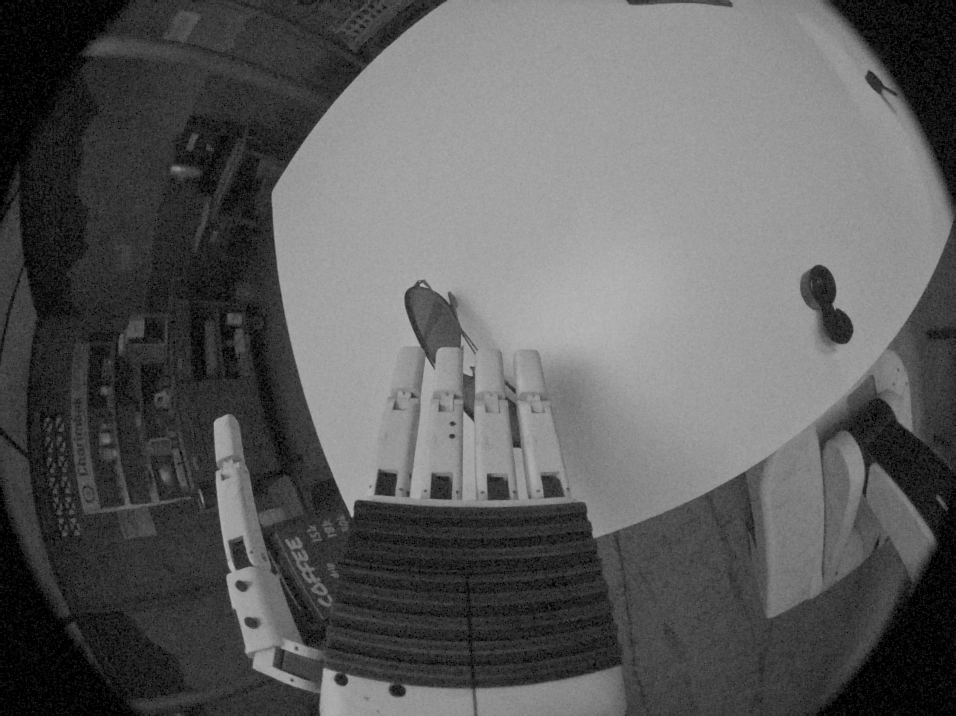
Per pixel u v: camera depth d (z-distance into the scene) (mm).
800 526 294
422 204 288
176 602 1042
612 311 202
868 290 82
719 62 121
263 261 2229
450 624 55
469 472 263
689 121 155
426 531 79
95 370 1300
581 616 55
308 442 1780
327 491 1697
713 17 99
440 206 277
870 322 83
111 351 1137
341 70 1433
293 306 425
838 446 228
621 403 200
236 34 664
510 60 232
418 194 291
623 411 199
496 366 155
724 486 679
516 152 235
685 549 722
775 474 352
